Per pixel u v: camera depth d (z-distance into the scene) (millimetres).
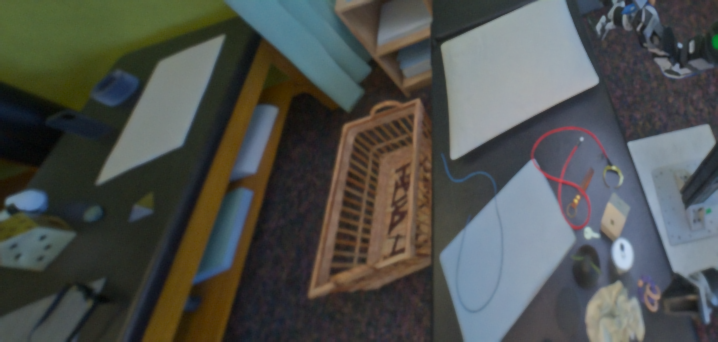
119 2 1491
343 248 1625
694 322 1339
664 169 1250
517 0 1475
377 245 1571
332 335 1430
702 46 815
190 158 1178
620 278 852
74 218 1089
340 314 1471
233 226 1388
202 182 1164
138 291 949
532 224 935
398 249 1591
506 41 1180
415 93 2106
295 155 1938
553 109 1147
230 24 1568
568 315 775
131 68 1462
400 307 1464
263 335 1454
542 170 1030
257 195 1497
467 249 914
